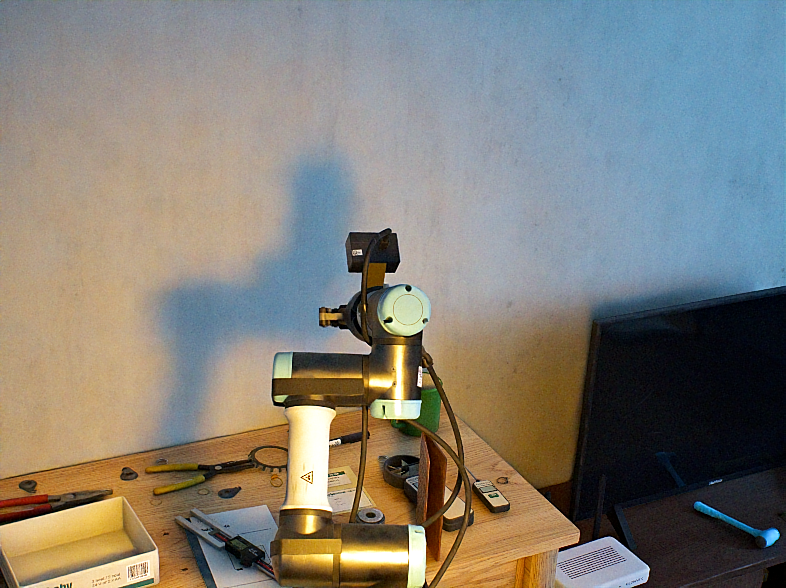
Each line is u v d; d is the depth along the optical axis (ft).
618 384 7.247
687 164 7.750
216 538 5.835
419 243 7.010
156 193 6.134
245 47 6.056
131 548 5.746
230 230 6.409
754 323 7.610
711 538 7.696
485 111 6.872
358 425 7.019
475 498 6.337
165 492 6.224
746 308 7.521
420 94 6.631
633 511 7.955
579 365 7.986
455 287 7.256
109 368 6.388
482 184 7.058
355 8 6.253
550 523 6.148
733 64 7.607
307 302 6.807
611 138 7.376
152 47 5.834
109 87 5.811
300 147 6.414
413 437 6.918
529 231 7.355
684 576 7.294
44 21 5.550
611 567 7.155
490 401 7.740
